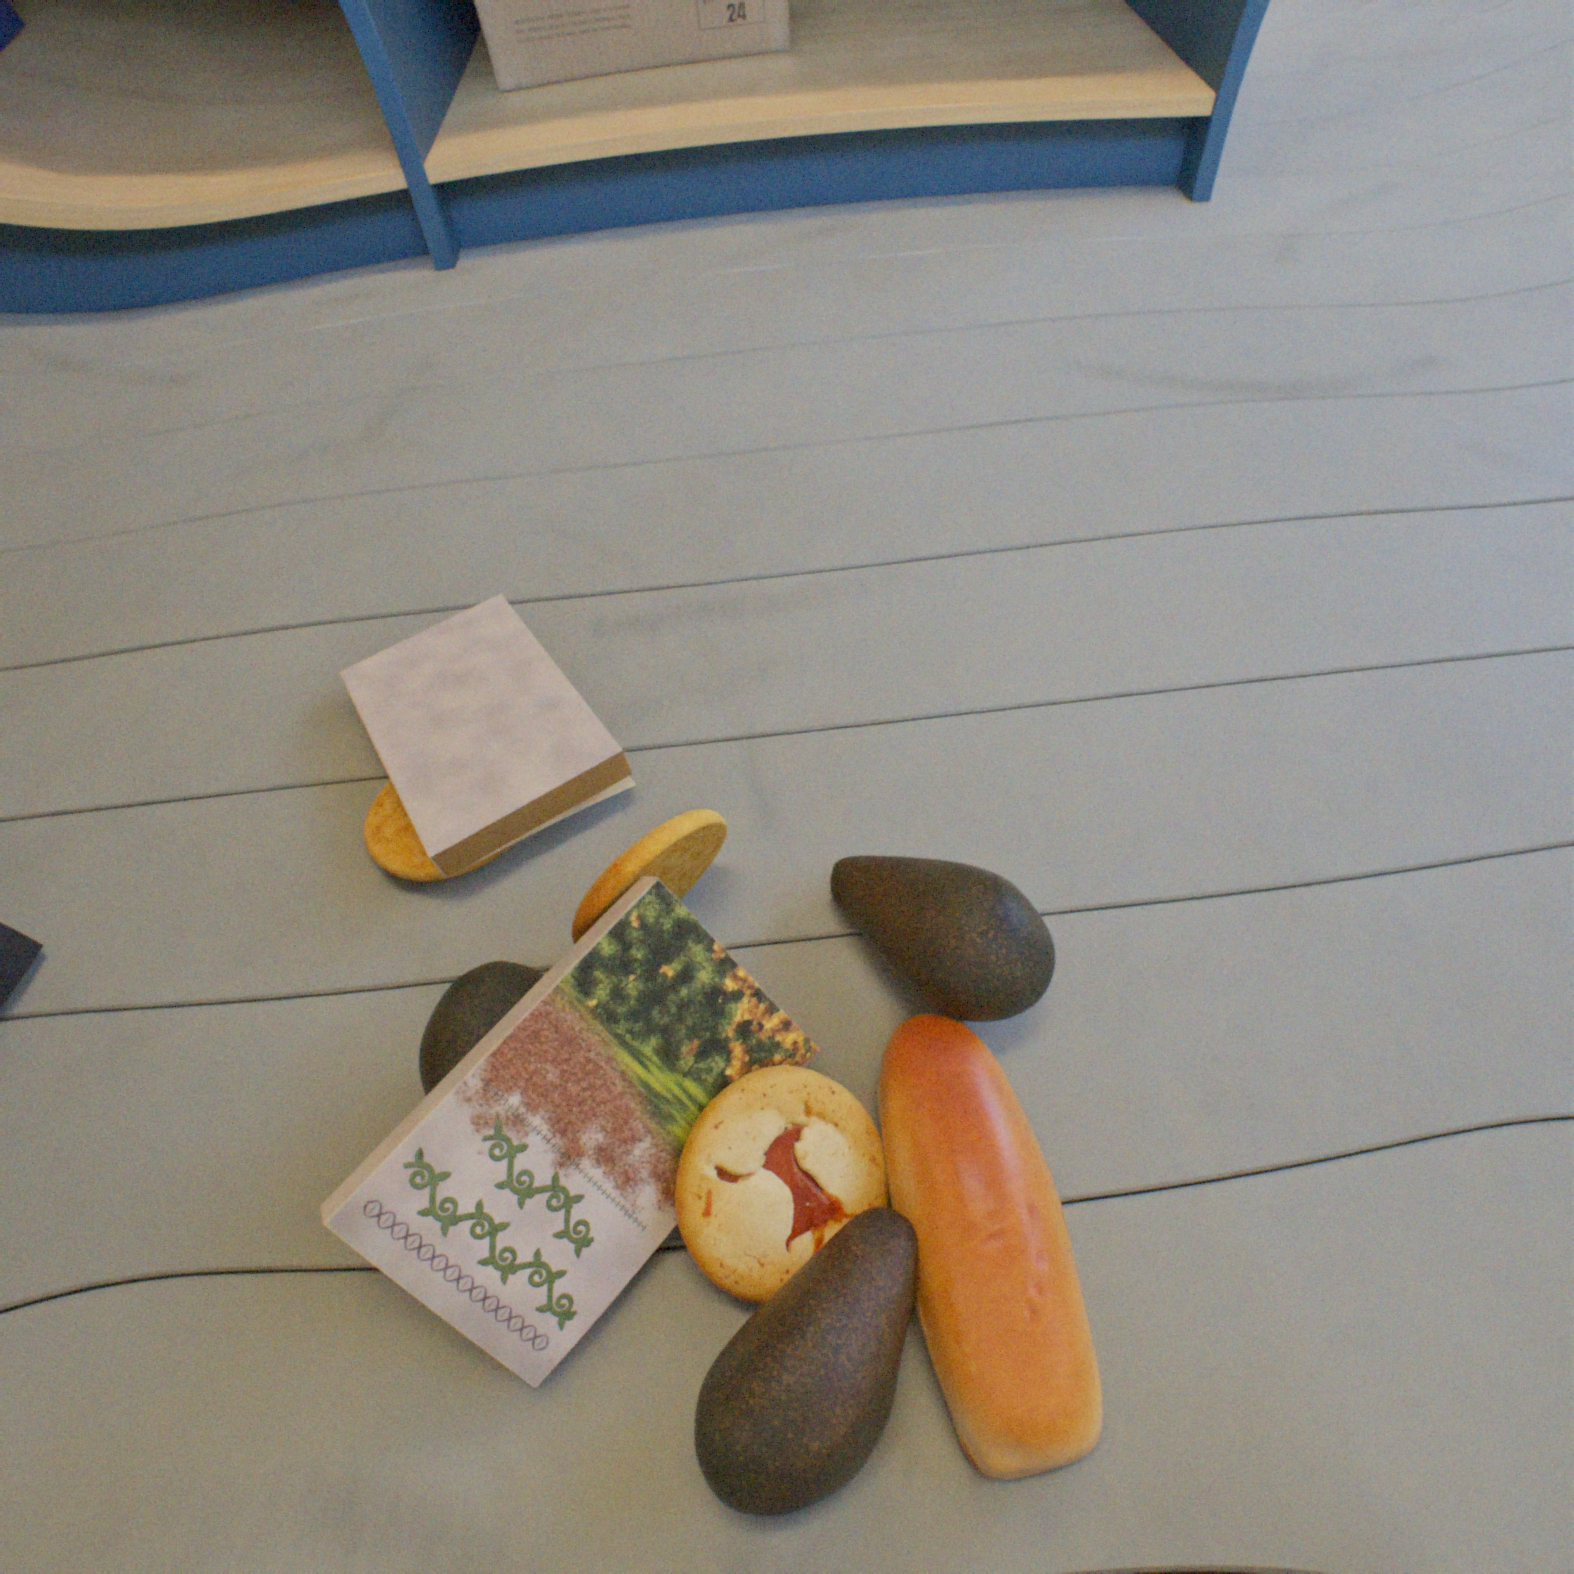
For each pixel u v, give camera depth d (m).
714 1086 0.378
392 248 0.863
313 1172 0.400
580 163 0.820
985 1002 0.381
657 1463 0.332
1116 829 0.475
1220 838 0.469
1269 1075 0.401
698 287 0.801
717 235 0.855
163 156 0.827
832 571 0.595
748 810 0.494
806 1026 0.425
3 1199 0.398
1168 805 0.481
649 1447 0.335
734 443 0.675
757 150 0.828
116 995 0.452
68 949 0.468
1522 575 0.561
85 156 0.821
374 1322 0.364
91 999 0.451
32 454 0.737
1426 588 0.558
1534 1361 0.335
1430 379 0.683
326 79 0.930
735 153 0.828
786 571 0.597
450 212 0.843
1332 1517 0.312
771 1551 0.314
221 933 0.470
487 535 0.632
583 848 0.487
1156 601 0.563
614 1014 0.362
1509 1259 0.351
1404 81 0.990
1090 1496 0.317
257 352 0.797
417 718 0.505
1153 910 0.448
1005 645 0.550
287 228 0.830
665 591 0.593
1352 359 0.699
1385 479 0.616
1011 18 0.914
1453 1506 0.316
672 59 0.867
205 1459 0.340
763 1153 0.365
